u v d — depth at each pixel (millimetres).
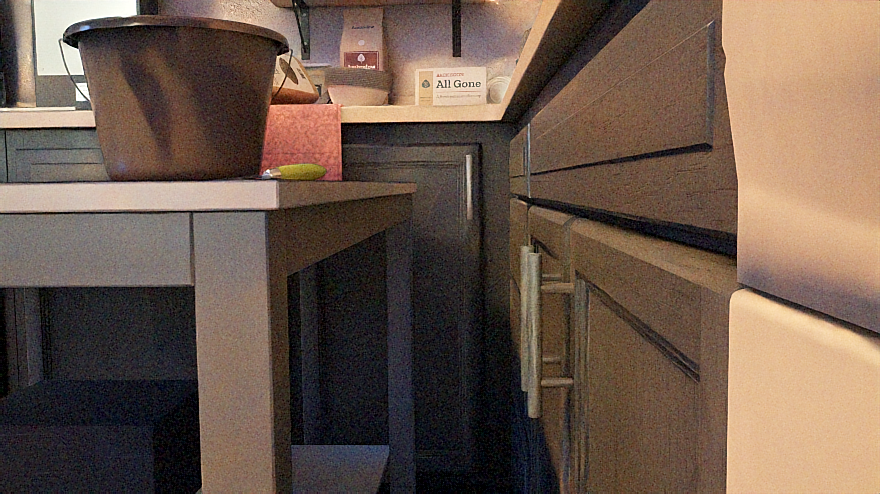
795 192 168
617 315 498
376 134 1688
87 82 1247
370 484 1386
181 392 1359
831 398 152
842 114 131
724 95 266
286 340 537
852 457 144
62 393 1362
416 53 2273
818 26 129
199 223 492
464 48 2267
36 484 1189
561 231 711
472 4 2257
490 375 1721
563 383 641
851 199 141
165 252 495
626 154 418
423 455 1722
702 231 300
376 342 1712
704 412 283
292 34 2280
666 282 336
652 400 405
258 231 491
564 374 708
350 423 1728
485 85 1707
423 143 1672
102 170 1693
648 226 460
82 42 1220
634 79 396
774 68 159
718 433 268
